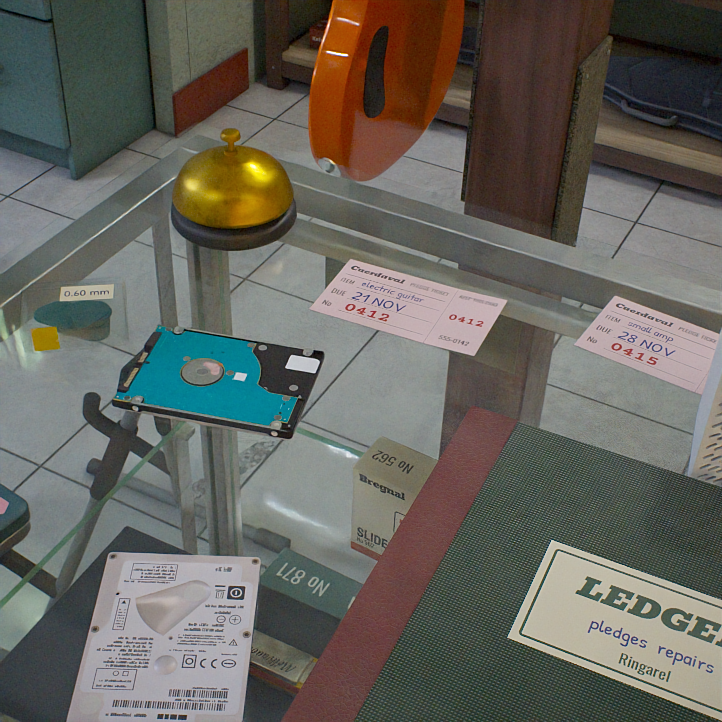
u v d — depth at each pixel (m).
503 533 0.517
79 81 2.439
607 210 2.511
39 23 2.307
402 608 0.482
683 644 0.472
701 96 2.607
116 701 0.463
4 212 2.431
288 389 0.618
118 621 0.494
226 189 0.717
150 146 2.672
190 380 0.621
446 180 2.591
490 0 1.199
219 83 2.789
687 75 2.690
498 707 0.446
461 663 0.462
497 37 1.218
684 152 2.519
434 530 0.517
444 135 2.758
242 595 0.507
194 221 0.726
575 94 1.218
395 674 0.457
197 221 0.724
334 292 0.699
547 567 0.502
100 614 0.497
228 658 0.481
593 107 1.288
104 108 2.545
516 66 1.226
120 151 2.649
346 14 1.215
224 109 2.829
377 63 1.270
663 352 0.663
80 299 0.652
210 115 2.802
